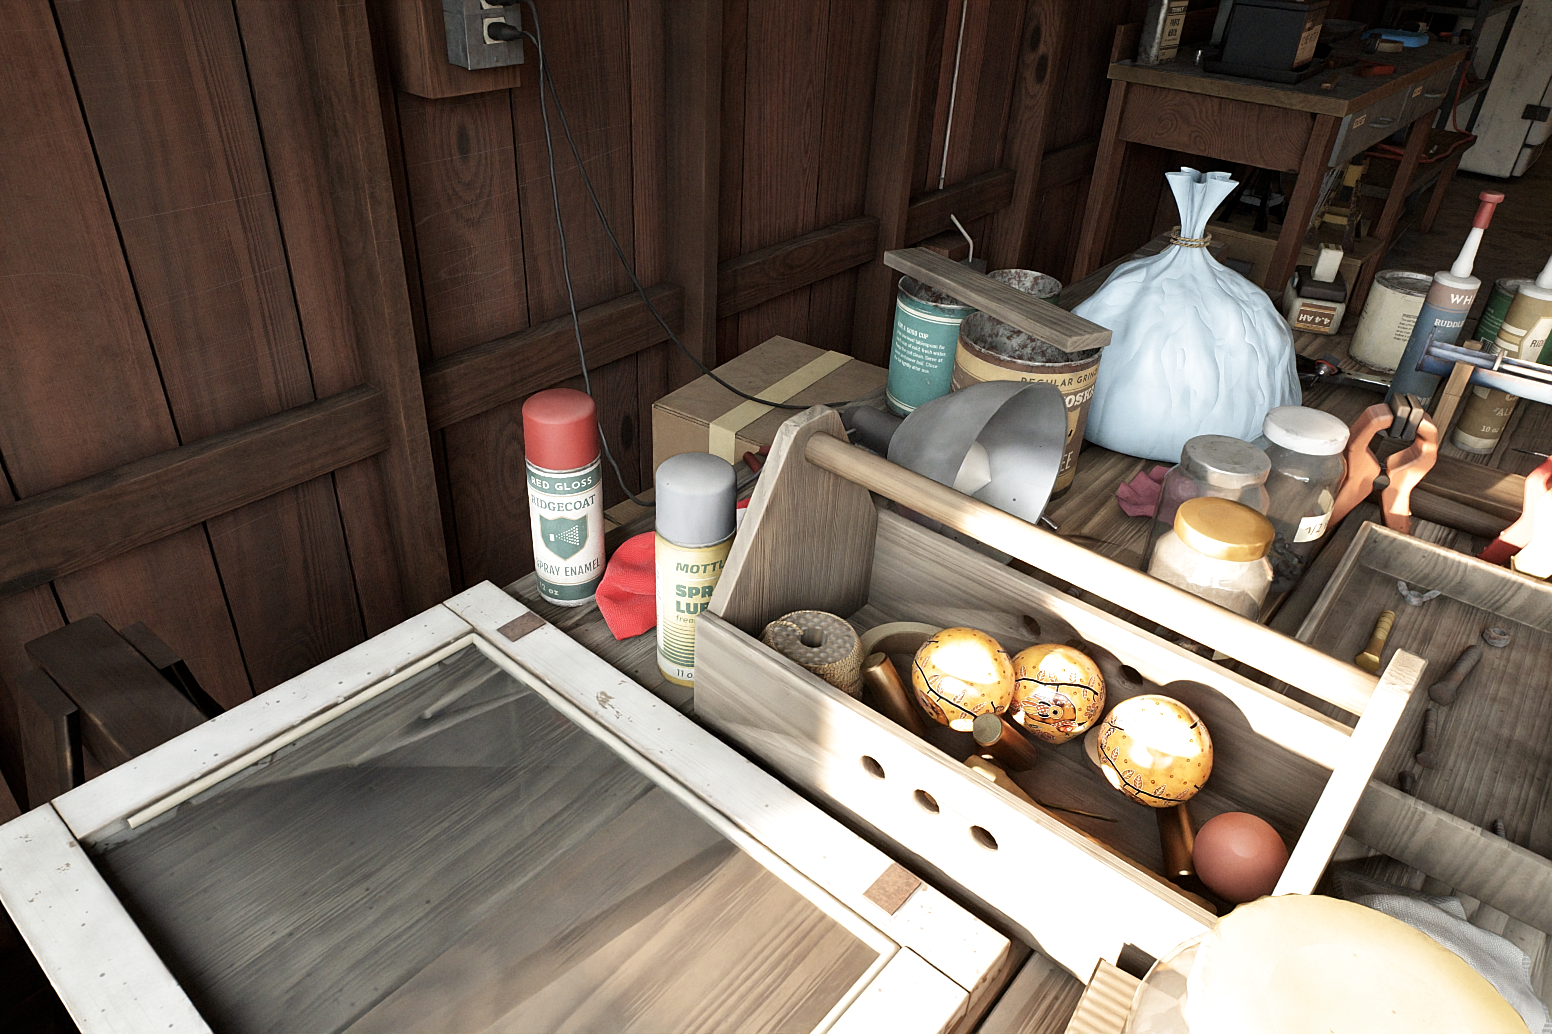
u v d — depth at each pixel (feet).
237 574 4.769
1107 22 9.366
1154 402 3.962
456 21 4.153
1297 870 1.883
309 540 4.996
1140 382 3.987
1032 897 2.198
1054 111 9.228
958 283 4.071
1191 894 2.236
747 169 6.400
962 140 8.209
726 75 5.959
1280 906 1.434
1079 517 3.824
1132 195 11.387
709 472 2.689
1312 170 8.306
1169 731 2.402
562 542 3.115
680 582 2.768
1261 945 1.380
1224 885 2.231
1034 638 2.877
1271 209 15.014
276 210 4.306
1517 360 3.911
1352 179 11.328
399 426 4.829
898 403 4.406
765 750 2.649
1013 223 8.982
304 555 5.006
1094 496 3.956
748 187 6.470
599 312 5.742
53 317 3.799
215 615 4.757
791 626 2.688
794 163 6.726
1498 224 15.984
